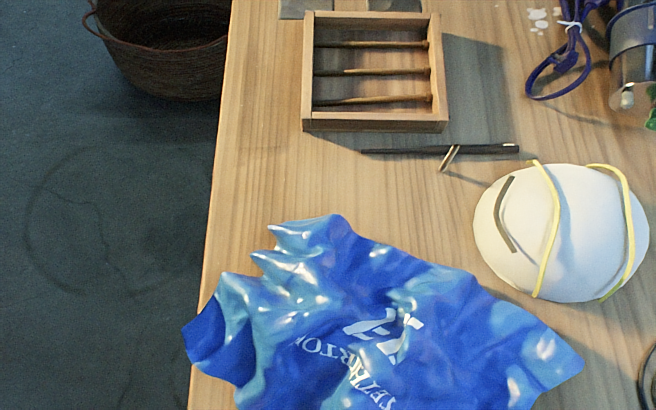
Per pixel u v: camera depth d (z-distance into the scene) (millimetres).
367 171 438
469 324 381
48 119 1436
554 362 358
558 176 387
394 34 488
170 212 1334
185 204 1343
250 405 353
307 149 446
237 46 488
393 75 470
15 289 1250
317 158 443
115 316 1229
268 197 428
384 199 429
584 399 370
